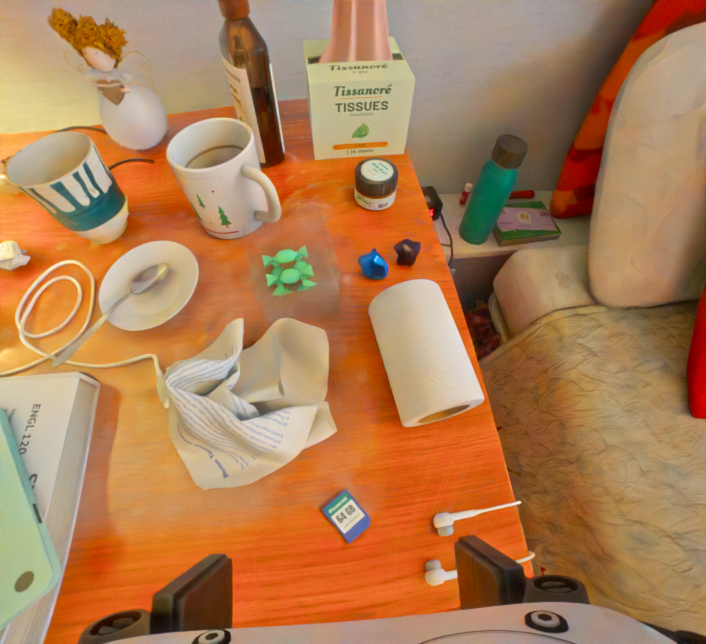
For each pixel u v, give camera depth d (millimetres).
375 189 355
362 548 239
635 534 448
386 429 279
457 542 107
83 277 343
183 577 84
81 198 296
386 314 268
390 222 378
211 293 335
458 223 800
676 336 586
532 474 632
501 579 76
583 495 511
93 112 537
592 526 493
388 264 352
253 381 278
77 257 355
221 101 564
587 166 669
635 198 502
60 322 318
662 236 515
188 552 234
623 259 548
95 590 221
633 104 459
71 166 327
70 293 333
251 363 290
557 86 607
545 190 867
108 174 318
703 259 527
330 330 318
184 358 304
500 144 565
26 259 341
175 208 387
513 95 618
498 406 741
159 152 436
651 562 431
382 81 343
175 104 552
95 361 300
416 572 231
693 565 420
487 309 845
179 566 229
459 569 104
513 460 687
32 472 226
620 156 494
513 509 250
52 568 196
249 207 338
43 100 509
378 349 311
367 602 222
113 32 319
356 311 327
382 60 369
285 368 300
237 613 217
